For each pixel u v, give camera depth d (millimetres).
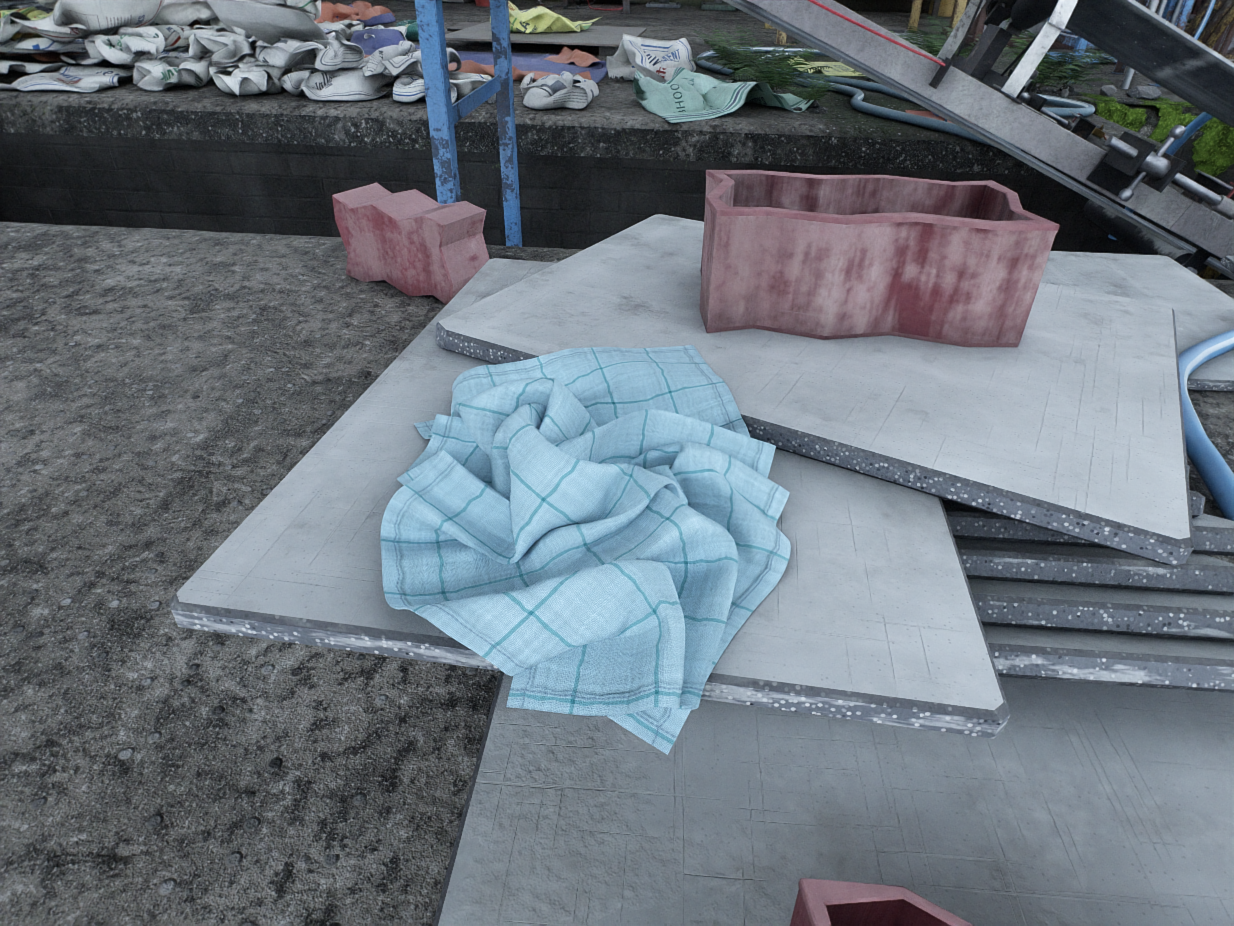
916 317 683
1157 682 441
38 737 641
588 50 4624
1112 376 641
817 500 517
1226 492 920
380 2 7385
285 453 996
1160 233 2187
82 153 3074
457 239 1364
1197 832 405
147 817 586
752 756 437
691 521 431
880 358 659
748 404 585
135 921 524
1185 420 1036
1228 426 1109
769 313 692
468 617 371
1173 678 440
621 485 473
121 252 1593
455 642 404
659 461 511
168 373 1167
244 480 945
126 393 1114
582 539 445
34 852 562
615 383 613
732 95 3034
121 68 3521
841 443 541
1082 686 484
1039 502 489
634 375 613
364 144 2972
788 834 399
